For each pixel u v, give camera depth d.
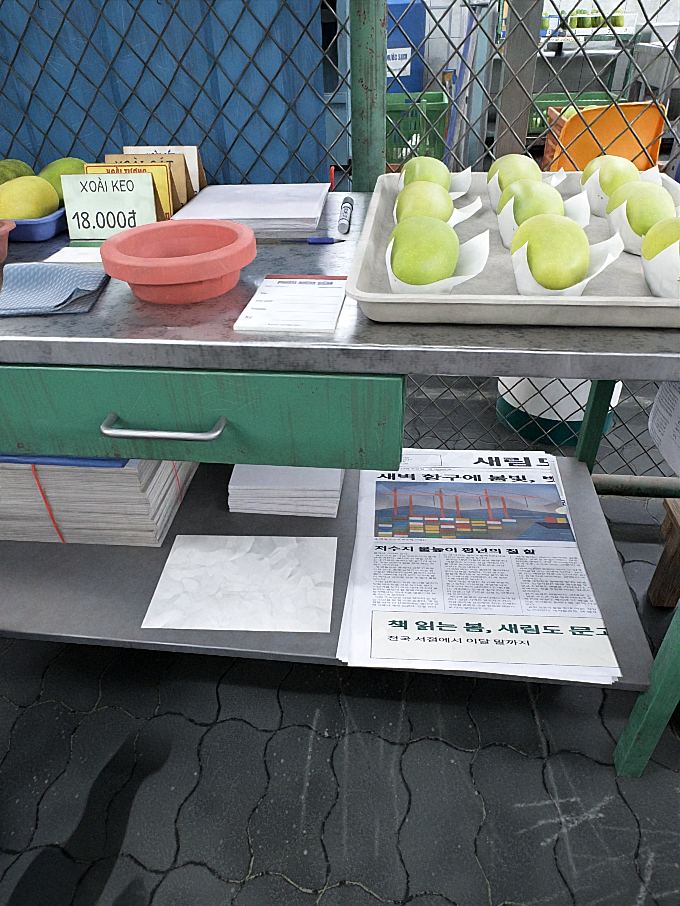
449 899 0.839
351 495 1.204
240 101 1.079
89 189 0.849
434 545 1.082
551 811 0.927
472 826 0.913
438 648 0.907
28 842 0.915
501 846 0.890
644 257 0.636
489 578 1.015
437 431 1.770
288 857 0.887
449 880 0.857
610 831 0.902
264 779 0.979
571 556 1.050
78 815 0.944
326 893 0.849
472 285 0.673
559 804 0.934
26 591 1.027
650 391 1.913
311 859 0.884
